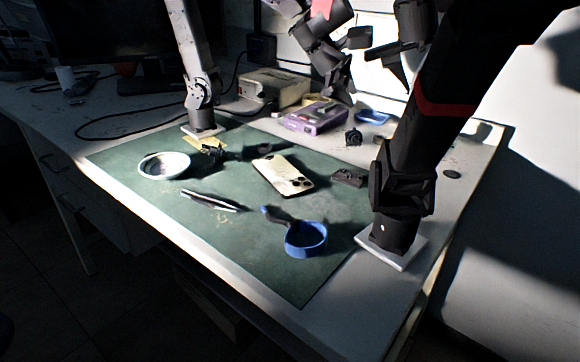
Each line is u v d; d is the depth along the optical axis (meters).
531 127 0.765
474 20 0.233
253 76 1.022
